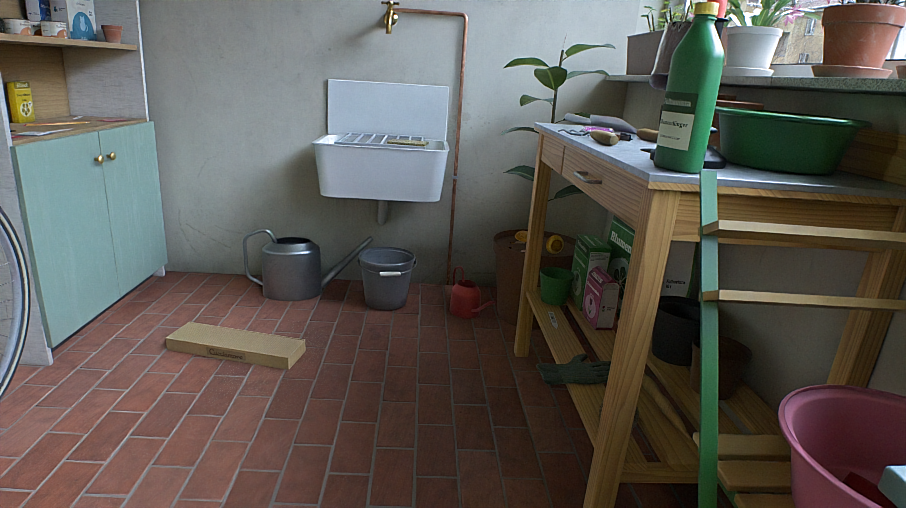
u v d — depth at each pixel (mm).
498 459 1368
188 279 2351
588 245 1612
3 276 1523
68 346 1741
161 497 1165
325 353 1824
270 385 1615
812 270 1122
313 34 2131
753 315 1319
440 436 1439
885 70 953
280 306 2151
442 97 2214
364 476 1275
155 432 1370
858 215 862
